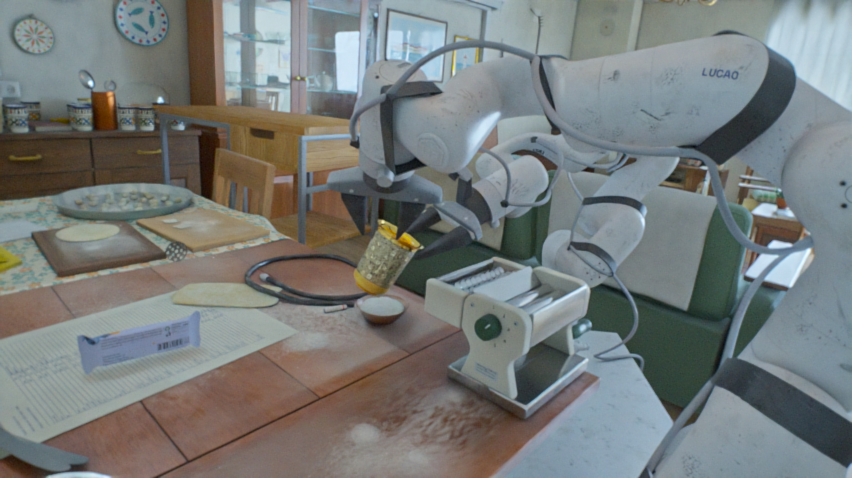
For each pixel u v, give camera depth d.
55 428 0.575
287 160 2.000
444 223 2.494
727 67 0.357
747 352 0.411
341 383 0.716
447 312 0.729
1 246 1.114
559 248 1.077
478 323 0.661
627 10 5.871
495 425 0.652
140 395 0.648
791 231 3.245
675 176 6.018
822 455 0.312
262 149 2.071
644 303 1.943
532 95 0.543
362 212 0.705
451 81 0.550
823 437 0.313
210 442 0.579
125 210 1.440
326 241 2.218
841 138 0.320
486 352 0.687
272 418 0.630
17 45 2.383
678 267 1.780
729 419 0.345
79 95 2.629
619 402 1.035
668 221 1.776
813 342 0.361
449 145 0.500
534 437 0.636
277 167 2.043
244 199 2.973
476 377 0.707
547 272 0.802
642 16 6.010
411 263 2.737
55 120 2.465
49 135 2.206
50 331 0.781
